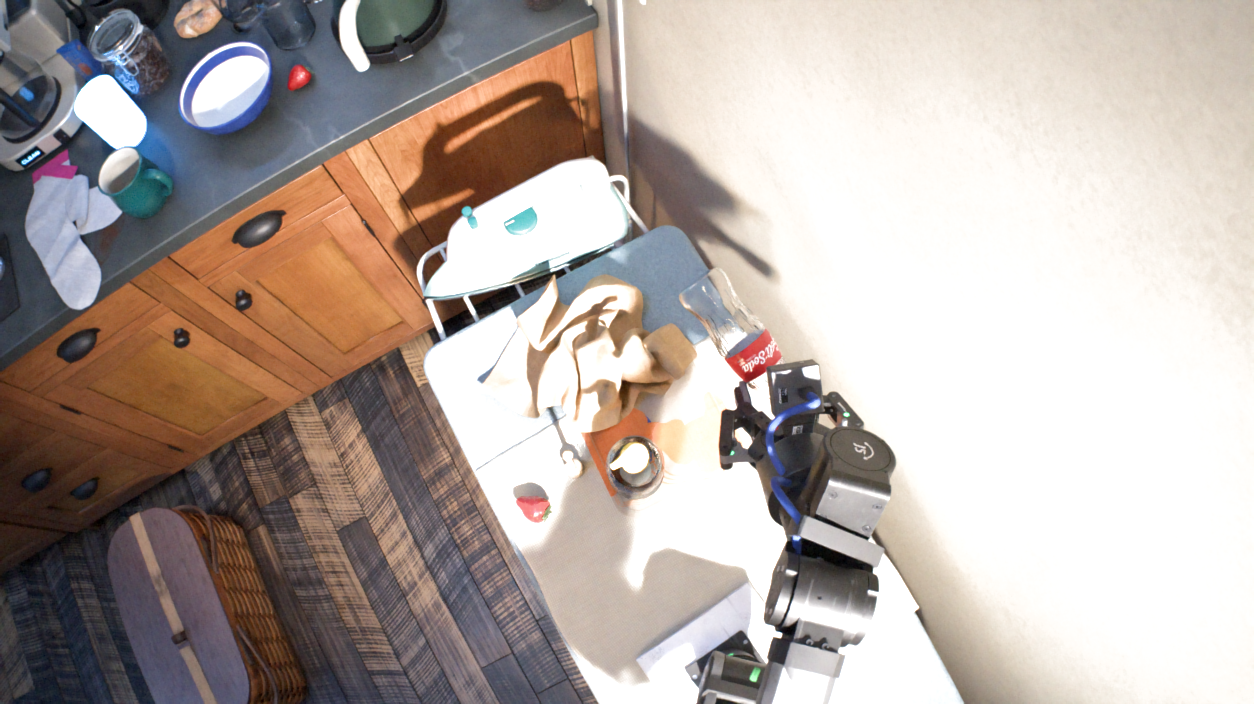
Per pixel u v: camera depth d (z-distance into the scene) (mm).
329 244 1310
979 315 583
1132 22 300
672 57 921
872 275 732
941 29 449
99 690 1666
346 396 1880
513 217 959
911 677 846
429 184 1302
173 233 1007
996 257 523
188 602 1442
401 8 1006
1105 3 310
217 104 1054
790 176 793
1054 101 387
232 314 1309
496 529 1779
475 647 1702
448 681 1682
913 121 537
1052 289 476
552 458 938
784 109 724
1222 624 414
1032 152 429
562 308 987
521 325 936
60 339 1064
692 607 883
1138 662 537
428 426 1853
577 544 908
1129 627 535
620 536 909
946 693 838
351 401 1876
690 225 1231
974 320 594
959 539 821
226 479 1827
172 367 1353
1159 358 396
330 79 1068
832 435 573
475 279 988
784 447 653
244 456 1843
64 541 1784
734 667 716
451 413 958
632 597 888
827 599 514
